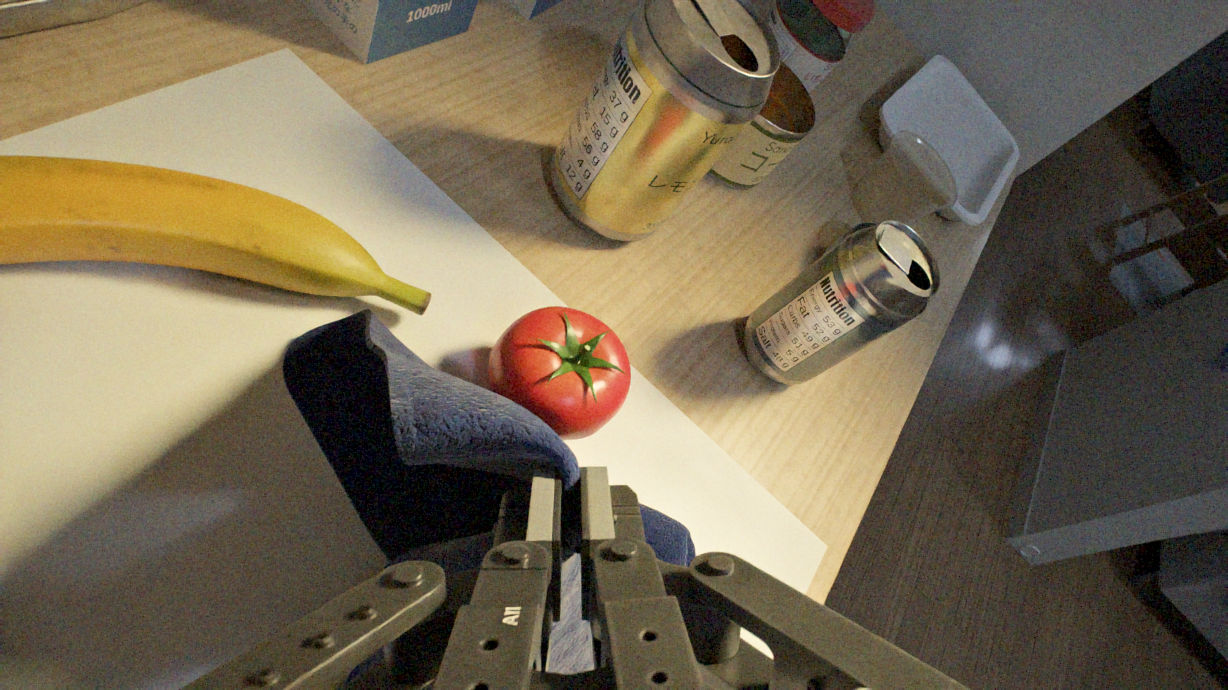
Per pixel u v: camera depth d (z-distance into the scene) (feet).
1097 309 9.805
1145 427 6.236
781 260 1.439
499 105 1.166
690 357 1.196
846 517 1.265
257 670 0.321
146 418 0.729
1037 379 8.034
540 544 0.448
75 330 0.723
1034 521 6.409
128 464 0.706
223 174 0.867
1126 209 12.194
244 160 0.888
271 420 0.794
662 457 1.081
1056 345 8.644
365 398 0.854
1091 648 6.632
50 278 0.727
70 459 0.682
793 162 1.600
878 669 0.354
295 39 0.997
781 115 1.452
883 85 2.011
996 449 6.995
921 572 5.680
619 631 0.342
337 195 0.941
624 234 1.141
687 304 1.239
